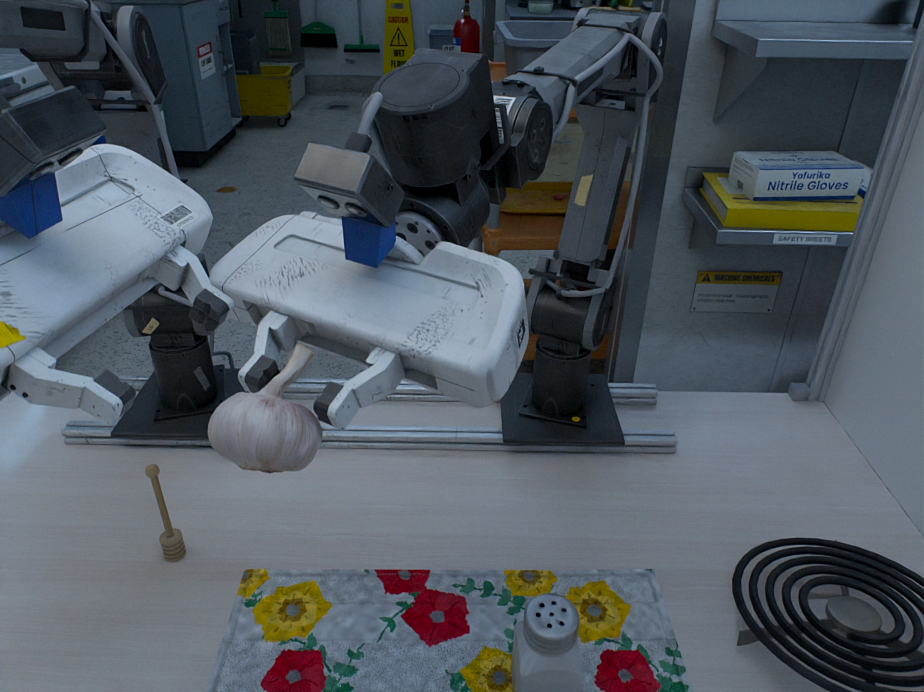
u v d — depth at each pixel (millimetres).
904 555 692
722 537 709
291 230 452
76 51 540
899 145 748
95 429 811
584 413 833
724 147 1531
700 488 770
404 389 893
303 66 5725
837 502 754
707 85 1466
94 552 681
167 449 814
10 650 589
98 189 403
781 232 1351
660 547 696
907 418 741
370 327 387
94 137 328
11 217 338
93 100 626
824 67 1444
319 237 443
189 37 3782
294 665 576
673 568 674
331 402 368
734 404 906
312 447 365
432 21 5607
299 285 417
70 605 628
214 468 787
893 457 764
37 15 472
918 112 726
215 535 702
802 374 1824
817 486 776
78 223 380
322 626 608
